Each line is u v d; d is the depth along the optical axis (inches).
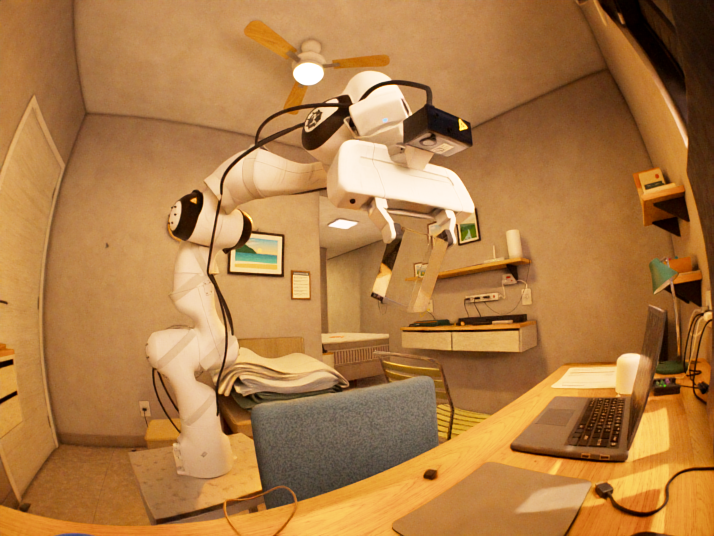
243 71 65.00
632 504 6.82
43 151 37.71
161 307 73.44
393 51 63.08
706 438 7.38
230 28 48.92
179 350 23.06
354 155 12.23
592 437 14.22
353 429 18.94
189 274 24.74
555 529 7.69
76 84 42.74
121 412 59.70
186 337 23.98
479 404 91.13
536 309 78.36
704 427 8.52
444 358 105.63
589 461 12.38
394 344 128.37
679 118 17.70
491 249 92.41
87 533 5.06
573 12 38.70
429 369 46.03
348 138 16.39
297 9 47.28
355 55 64.37
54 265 52.36
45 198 44.97
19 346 32.88
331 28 54.40
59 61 28.25
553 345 72.79
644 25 16.45
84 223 59.70
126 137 68.56
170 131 78.56
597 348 61.72
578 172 67.28
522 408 25.21
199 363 24.61
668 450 9.09
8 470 14.17
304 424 17.24
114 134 65.68
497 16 47.31
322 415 18.05
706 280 20.61
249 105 80.43
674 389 15.82
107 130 63.89
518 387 80.34
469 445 19.22
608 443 12.68
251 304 91.27
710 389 6.16
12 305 31.25
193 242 24.09
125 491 37.25
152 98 65.06
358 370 160.13
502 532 8.70
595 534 6.29
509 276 84.96
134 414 62.17
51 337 49.26
